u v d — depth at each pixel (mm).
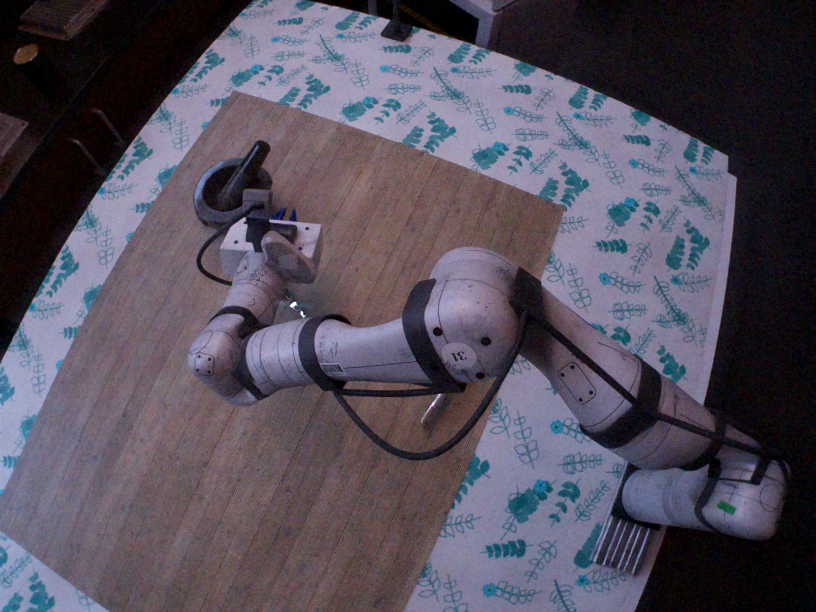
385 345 420
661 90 2111
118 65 1046
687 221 960
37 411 809
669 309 894
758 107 2125
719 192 989
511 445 812
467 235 935
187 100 1050
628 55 2184
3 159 888
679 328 881
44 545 723
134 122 1207
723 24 2352
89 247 924
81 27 1029
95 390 826
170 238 929
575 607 716
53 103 939
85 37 1014
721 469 500
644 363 438
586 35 2218
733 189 997
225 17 1663
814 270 1811
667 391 426
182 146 1005
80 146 1003
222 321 575
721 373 1657
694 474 569
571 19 1380
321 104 1040
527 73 1082
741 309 1743
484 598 726
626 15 2303
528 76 1078
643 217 959
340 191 964
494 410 831
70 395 821
